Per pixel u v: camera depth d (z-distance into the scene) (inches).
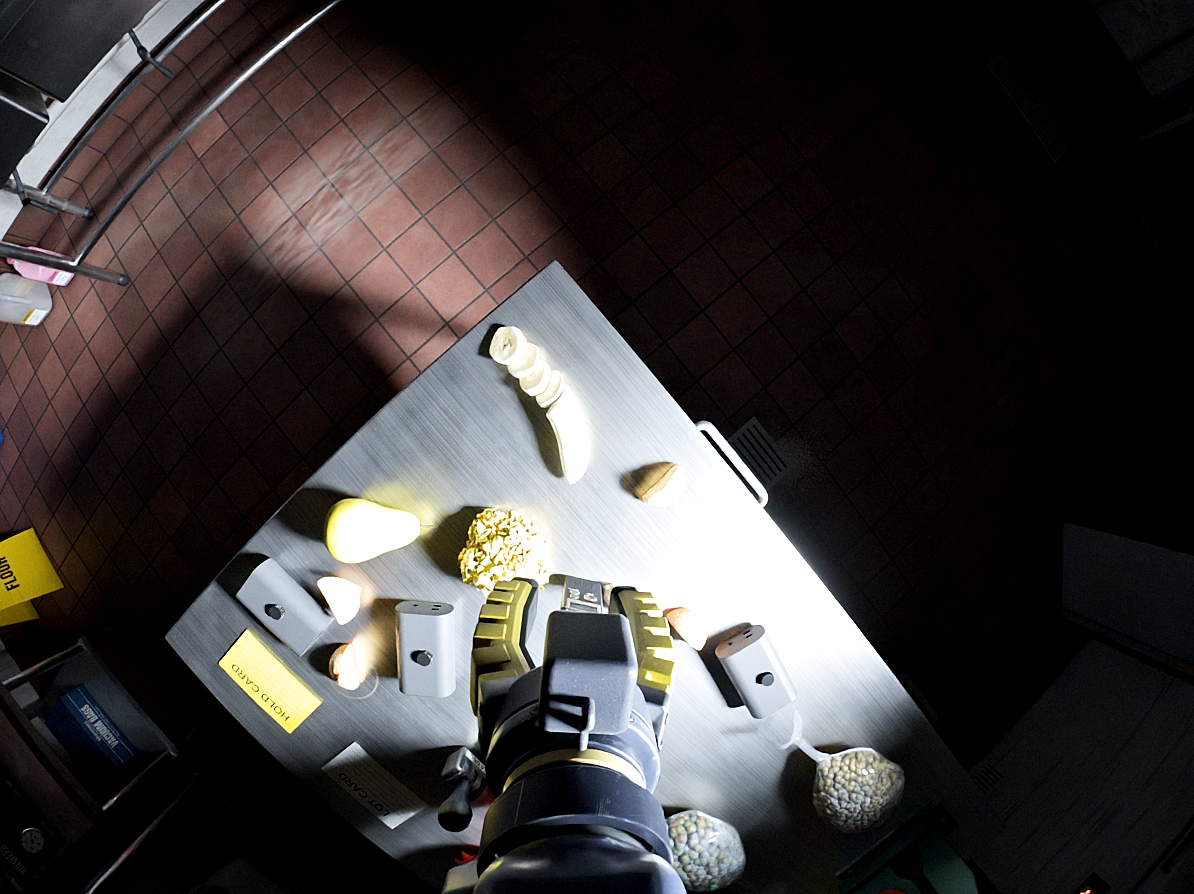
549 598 19.24
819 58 53.58
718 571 19.83
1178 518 48.90
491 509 18.56
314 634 17.12
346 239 50.05
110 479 48.56
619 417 18.99
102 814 30.66
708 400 55.31
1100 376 61.17
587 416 18.87
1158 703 45.93
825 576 58.34
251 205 48.41
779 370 55.86
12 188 31.89
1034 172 57.73
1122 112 59.15
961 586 60.70
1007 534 60.95
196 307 48.58
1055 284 59.18
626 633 4.52
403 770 19.18
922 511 59.11
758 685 19.01
